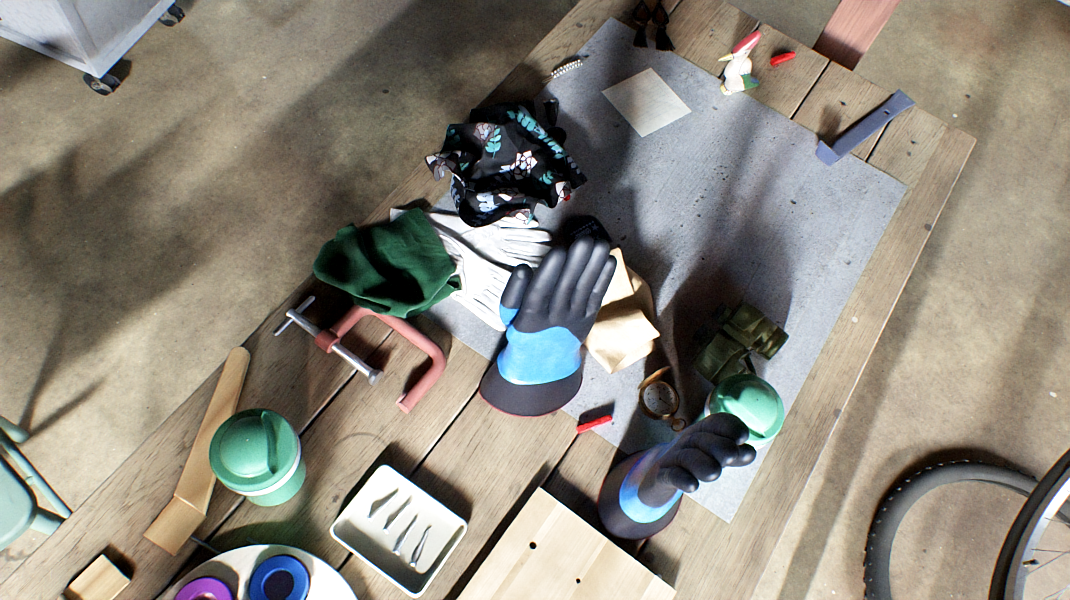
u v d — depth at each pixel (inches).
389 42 91.70
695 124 49.04
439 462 37.09
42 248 74.08
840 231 46.57
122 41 80.95
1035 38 106.84
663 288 43.14
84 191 77.43
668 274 43.61
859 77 52.93
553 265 29.24
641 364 40.80
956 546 72.11
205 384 37.39
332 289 40.56
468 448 37.58
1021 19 108.33
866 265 45.72
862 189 48.31
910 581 70.04
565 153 45.08
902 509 71.28
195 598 32.74
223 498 35.10
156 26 88.22
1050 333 84.54
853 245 46.21
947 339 82.49
